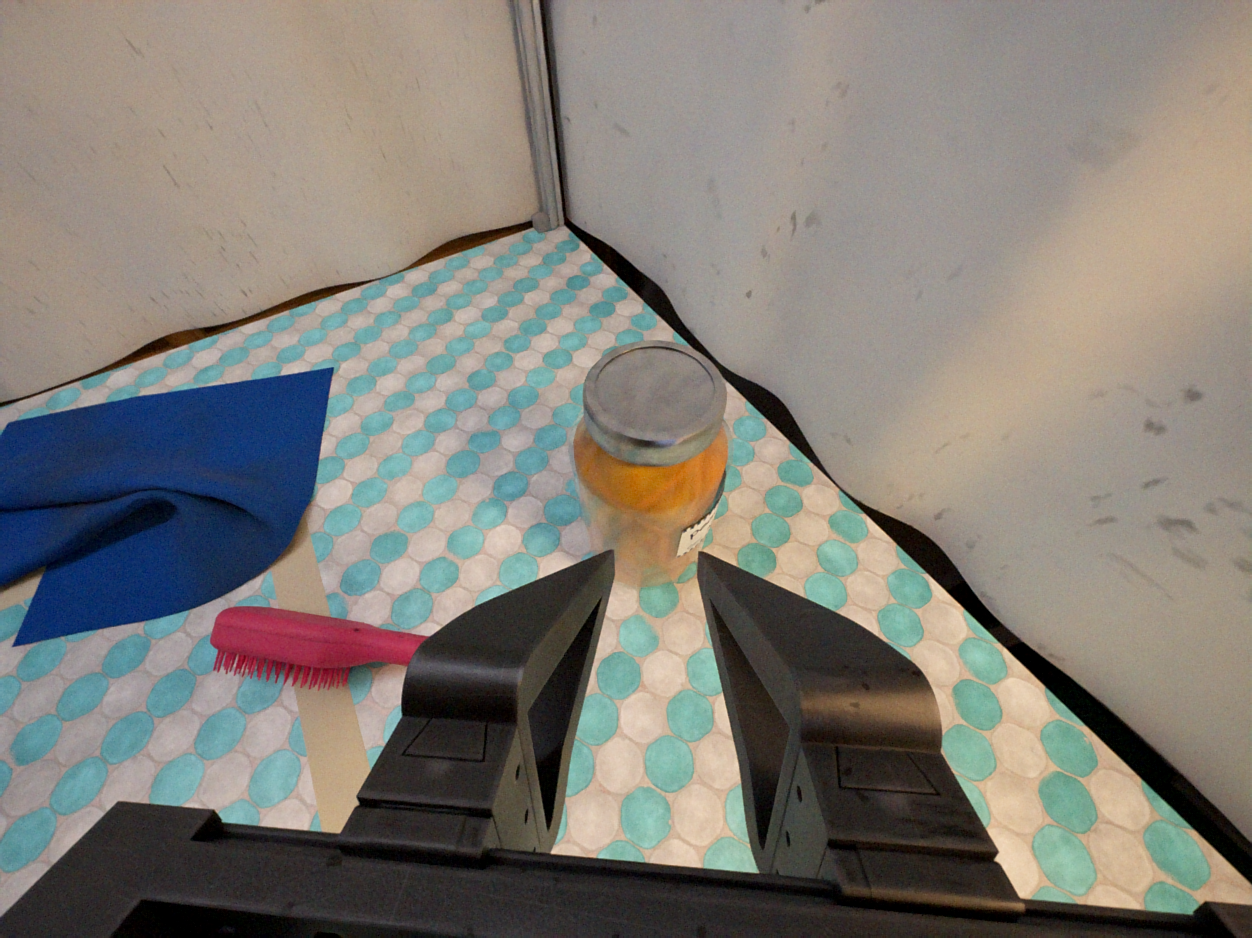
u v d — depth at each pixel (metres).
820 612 0.088
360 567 0.361
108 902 0.052
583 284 0.550
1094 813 0.264
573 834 0.266
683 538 0.267
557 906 0.050
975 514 0.317
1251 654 0.217
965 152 0.221
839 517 0.372
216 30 0.373
